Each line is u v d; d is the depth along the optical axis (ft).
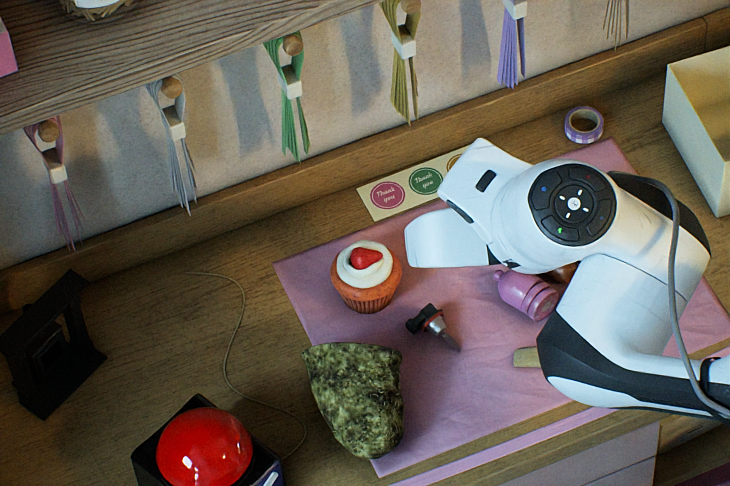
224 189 7.594
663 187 5.762
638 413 7.177
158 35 5.932
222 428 6.787
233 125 7.362
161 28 5.948
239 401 7.286
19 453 7.204
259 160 7.567
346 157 7.671
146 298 7.565
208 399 7.297
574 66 7.857
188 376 7.358
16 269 7.426
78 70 5.869
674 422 7.957
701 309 7.415
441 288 7.526
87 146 7.134
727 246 7.573
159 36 5.930
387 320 7.456
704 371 5.410
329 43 7.240
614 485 7.661
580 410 7.195
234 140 7.426
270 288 7.564
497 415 7.199
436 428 7.181
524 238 5.685
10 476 7.151
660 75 8.067
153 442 6.924
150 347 7.438
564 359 5.679
